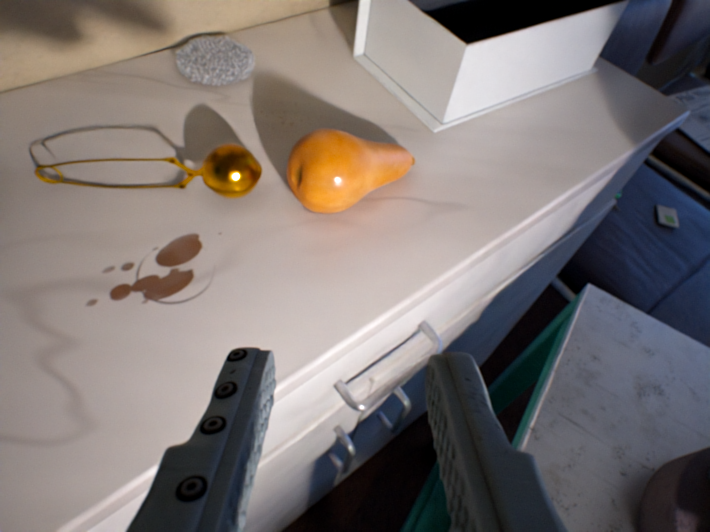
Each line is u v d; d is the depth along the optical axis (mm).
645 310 866
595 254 922
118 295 314
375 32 495
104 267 327
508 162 446
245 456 85
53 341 291
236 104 453
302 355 304
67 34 431
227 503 76
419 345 492
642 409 444
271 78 485
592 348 479
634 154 499
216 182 350
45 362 282
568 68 530
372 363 418
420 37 441
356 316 326
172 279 326
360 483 1040
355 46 513
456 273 369
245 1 520
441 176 423
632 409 443
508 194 419
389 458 1079
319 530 976
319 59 517
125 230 348
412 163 409
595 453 413
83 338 294
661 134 519
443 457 97
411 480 1056
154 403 275
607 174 481
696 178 1172
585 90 541
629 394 452
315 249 357
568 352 473
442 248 372
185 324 308
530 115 498
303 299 330
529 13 600
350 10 593
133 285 320
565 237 611
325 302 330
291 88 478
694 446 428
